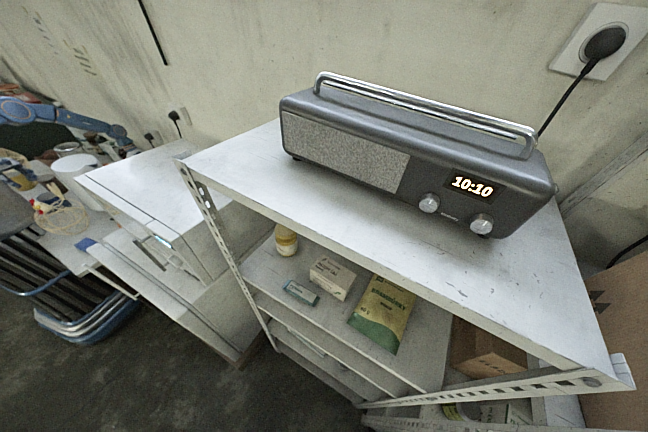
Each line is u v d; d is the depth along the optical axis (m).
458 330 0.774
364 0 0.450
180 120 1.001
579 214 0.505
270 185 0.361
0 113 0.800
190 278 0.803
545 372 0.291
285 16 0.541
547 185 0.244
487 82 0.438
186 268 0.727
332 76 0.331
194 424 1.212
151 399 1.262
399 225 0.331
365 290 0.670
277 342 1.435
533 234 0.353
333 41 0.525
